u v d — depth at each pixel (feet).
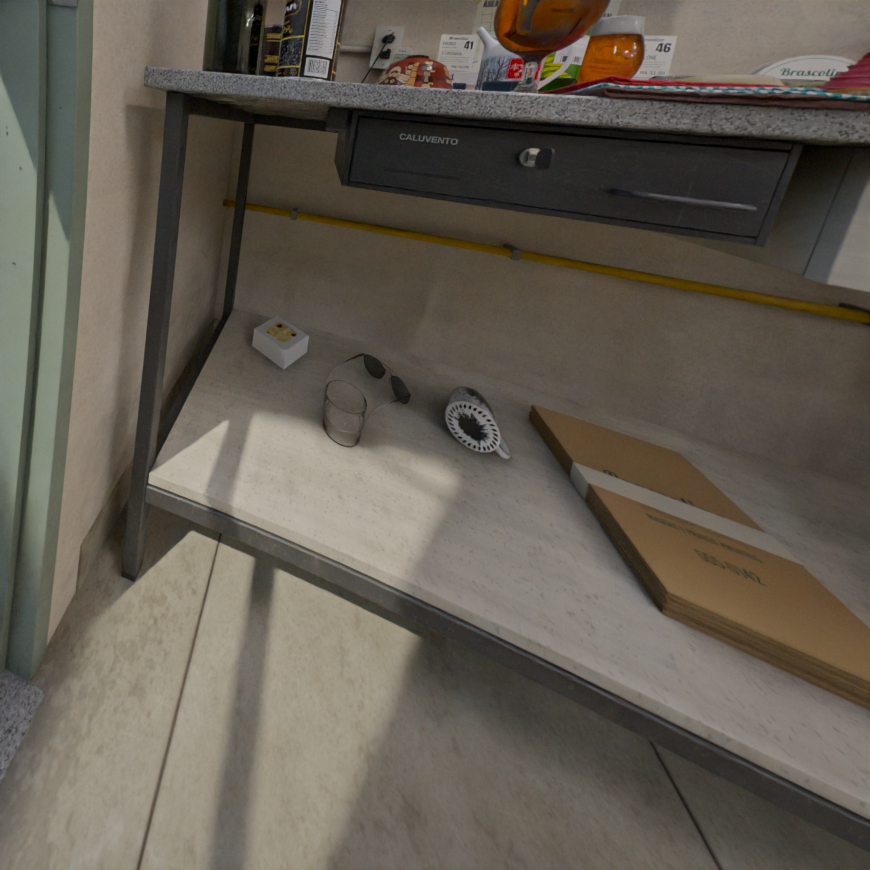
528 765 1.767
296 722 1.757
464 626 1.682
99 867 1.442
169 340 2.839
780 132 1.150
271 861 1.483
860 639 1.776
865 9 2.729
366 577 1.776
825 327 2.968
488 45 1.929
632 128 1.250
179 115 1.721
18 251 1.493
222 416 2.433
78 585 2.053
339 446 2.331
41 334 1.565
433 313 3.597
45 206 1.484
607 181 1.345
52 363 1.568
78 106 1.405
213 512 1.943
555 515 2.147
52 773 1.591
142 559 2.169
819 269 1.264
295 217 3.634
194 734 1.696
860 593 2.085
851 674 1.656
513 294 3.408
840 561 2.227
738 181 1.270
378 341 3.764
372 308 3.737
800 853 1.723
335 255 3.764
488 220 3.379
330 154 3.650
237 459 2.158
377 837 1.553
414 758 1.724
